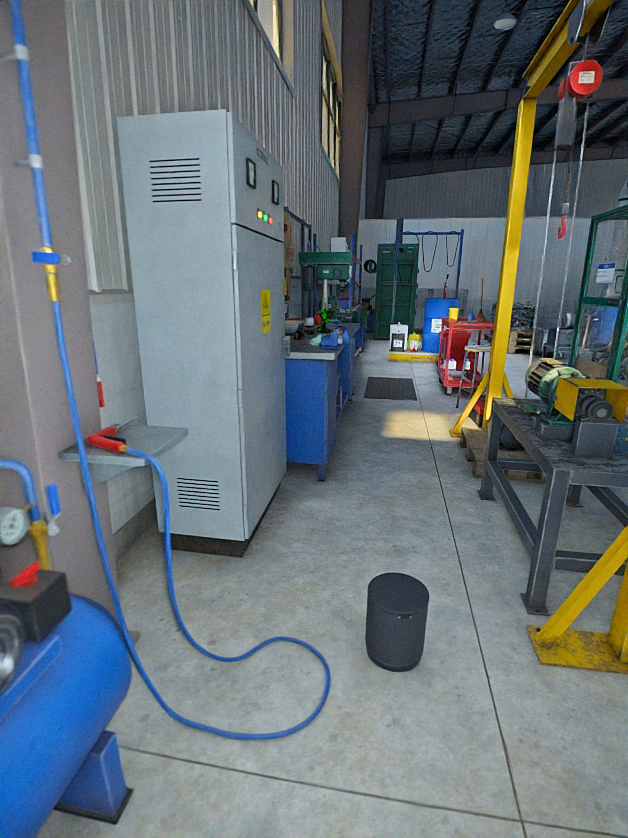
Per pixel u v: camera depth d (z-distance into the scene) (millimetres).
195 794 1103
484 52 13992
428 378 6114
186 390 1880
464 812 1071
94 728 922
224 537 2059
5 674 721
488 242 13172
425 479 2942
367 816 1058
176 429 1344
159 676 1446
